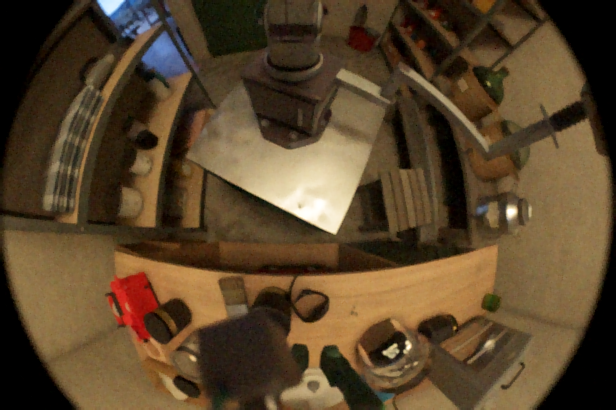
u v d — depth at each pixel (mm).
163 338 193
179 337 282
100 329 282
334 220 477
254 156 484
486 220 585
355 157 505
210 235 1158
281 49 215
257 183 476
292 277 326
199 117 1056
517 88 344
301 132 449
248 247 1070
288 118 393
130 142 642
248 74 285
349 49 1490
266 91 318
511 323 337
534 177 392
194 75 745
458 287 346
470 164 700
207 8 703
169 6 489
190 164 1090
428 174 1013
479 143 214
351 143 510
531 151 387
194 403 206
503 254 629
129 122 533
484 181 700
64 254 205
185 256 657
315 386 253
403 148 1352
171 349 271
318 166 493
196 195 1068
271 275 327
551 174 254
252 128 495
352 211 1250
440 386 183
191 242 946
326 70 297
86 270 326
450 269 350
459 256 357
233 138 487
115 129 516
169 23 1510
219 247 1055
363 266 683
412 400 259
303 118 367
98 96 211
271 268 937
